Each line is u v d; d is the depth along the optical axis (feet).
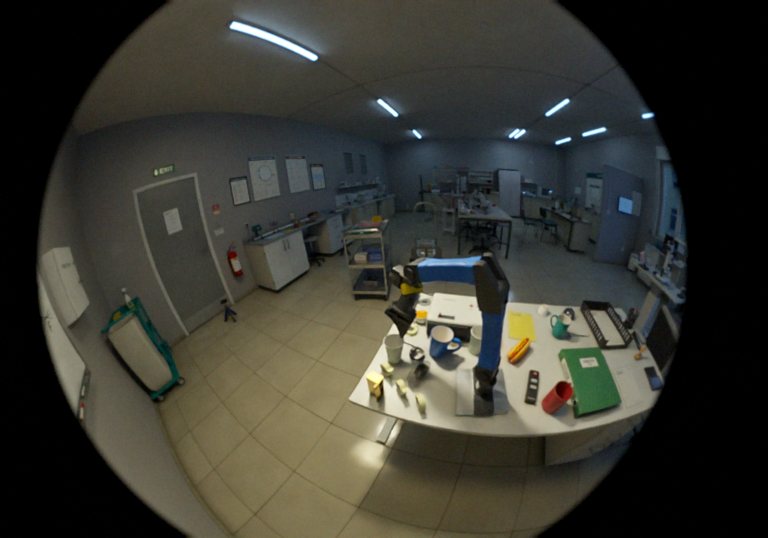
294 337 6.283
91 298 1.585
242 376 4.557
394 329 2.867
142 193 3.937
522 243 11.404
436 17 2.162
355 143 17.981
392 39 3.590
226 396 3.769
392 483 1.905
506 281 1.265
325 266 11.961
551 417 0.884
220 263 7.972
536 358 1.658
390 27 2.930
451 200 22.115
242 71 3.835
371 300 7.984
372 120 13.506
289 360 5.278
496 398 1.393
